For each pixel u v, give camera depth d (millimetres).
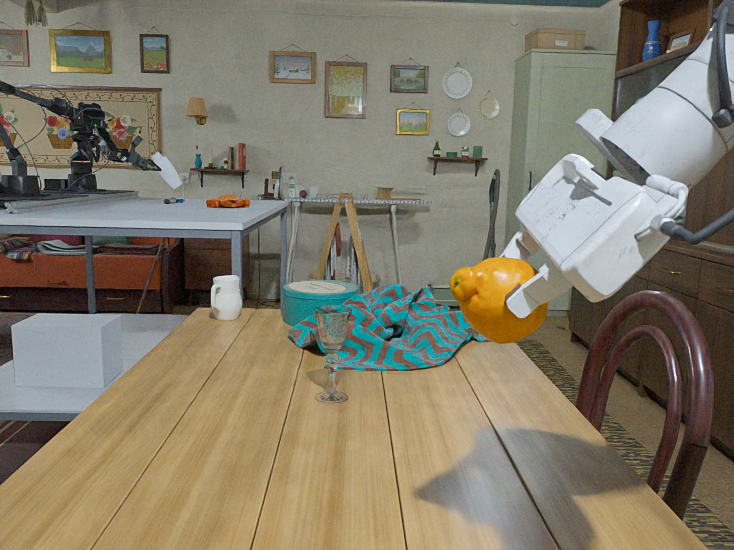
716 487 2184
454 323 1228
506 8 4790
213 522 584
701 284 2522
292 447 746
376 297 1339
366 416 845
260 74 4817
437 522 594
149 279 4209
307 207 5003
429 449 750
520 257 539
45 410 2146
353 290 1326
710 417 844
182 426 797
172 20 4730
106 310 4431
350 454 732
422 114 4899
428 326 1165
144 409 849
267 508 611
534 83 4425
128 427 790
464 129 4925
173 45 4761
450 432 801
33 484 644
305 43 4789
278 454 727
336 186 4982
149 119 4840
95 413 831
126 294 4416
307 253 5066
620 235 383
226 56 4787
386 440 772
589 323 3688
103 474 669
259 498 629
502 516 608
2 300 4395
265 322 1342
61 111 2514
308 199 4547
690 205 2904
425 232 5067
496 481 676
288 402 889
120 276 4356
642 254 385
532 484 672
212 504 616
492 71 4868
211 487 648
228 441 757
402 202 4636
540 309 473
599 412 1115
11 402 2201
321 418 835
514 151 4818
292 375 1004
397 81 4851
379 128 4915
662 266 2838
